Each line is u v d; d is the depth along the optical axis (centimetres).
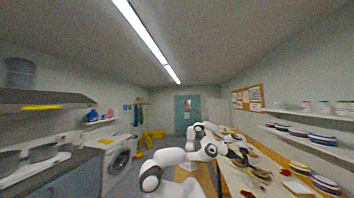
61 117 124.7
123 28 76.8
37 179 73.3
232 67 168.2
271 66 114.9
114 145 141.9
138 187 136.2
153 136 322.4
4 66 88.4
